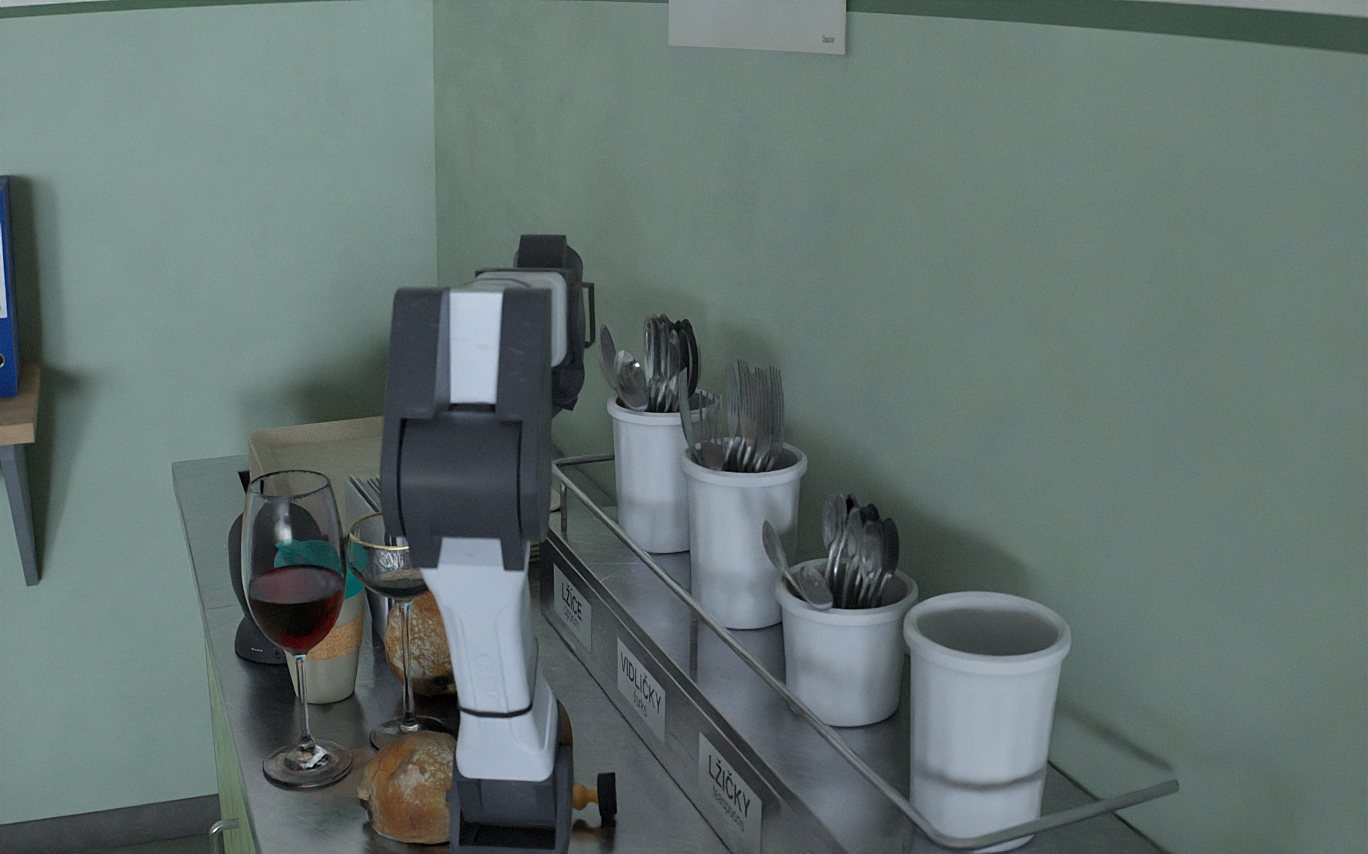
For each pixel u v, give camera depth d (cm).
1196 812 94.6
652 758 132.6
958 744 96.2
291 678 146.7
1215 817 92.8
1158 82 93.1
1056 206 104.7
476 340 87.7
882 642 113.9
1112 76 97.4
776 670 125.3
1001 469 114.0
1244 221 86.8
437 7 273.3
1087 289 102.2
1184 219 92.0
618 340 193.4
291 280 277.1
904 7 121.7
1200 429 92.2
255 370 277.8
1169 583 96.1
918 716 98.8
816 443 143.2
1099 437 102.2
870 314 131.5
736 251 157.1
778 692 108.8
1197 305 91.5
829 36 133.5
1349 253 79.0
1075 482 105.2
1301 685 84.8
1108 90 98.0
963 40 114.0
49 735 275.6
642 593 141.1
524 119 225.6
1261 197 85.3
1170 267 93.7
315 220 276.5
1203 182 90.0
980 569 117.8
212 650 152.9
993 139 111.4
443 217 279.5
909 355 125.7
